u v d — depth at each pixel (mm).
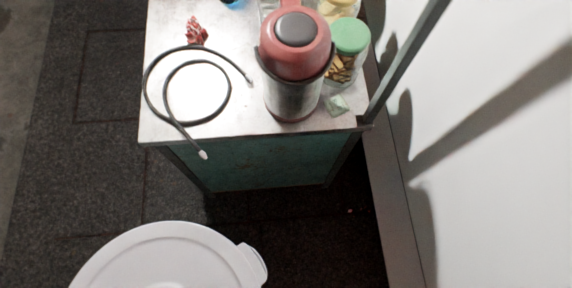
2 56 1943
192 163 1137
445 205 776
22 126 1792
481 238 649
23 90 1869
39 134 1777
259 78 962
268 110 904
